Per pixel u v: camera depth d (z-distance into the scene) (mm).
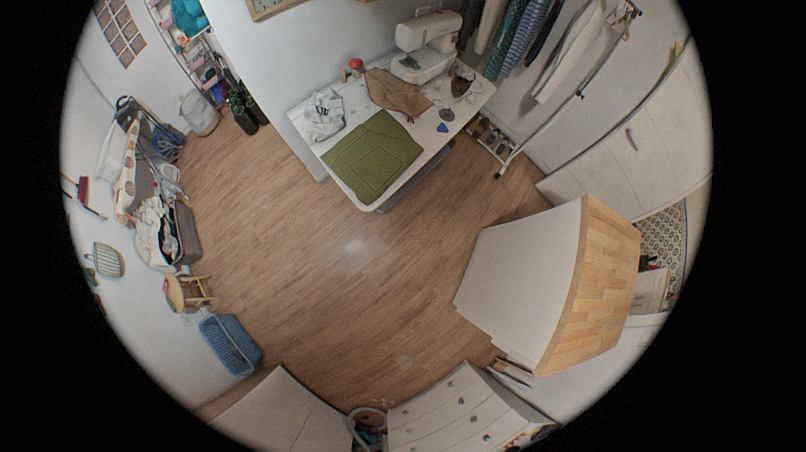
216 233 1079
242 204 1230
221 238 1068
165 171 1078
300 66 627
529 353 232
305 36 549
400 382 629
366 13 645
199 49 1022
